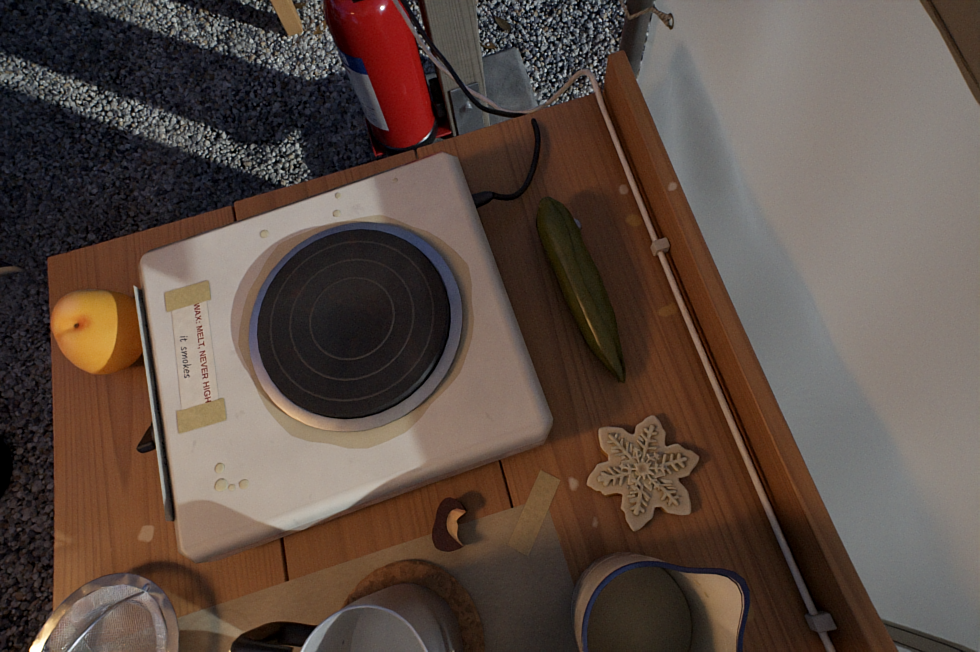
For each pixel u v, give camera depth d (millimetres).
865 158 423
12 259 1591
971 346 393
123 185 1629
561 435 508
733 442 491
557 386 521
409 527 501
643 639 449
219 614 498
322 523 510
